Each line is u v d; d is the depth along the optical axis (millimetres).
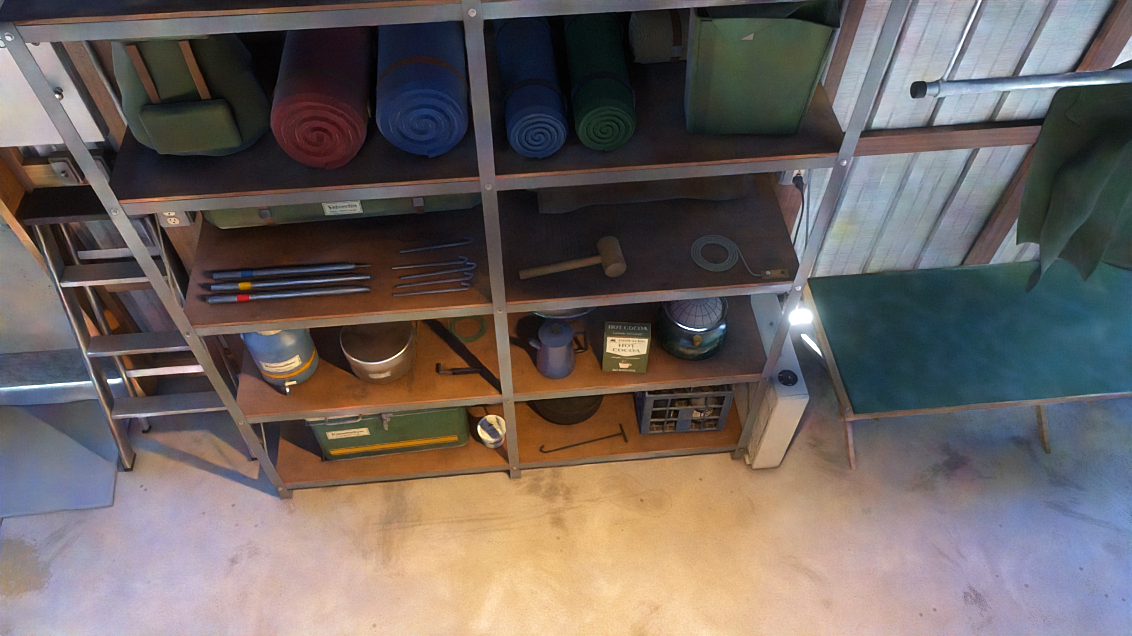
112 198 2018
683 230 2651
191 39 1875
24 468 3400
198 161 2109
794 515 3283
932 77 2888
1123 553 3195
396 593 3103
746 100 2083
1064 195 2375
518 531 3244
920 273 3458
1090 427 3515
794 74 2024
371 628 3028
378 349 2823
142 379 3506
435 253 2595
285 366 2800
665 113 2218
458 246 2612
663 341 2961
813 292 3402
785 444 3235
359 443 3203
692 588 3113
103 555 3191
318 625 3035
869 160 3173
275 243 2619
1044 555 3190
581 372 2934
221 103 1966
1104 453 3444
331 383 2908
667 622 3040
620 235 2639
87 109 2359
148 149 2135
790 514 3286
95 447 3455
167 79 1925
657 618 3048
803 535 3235
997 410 3563
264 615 3057
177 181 2067
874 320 3332
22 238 2759
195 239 2810
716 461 3421
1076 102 2260
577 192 2607
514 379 2917
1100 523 3266
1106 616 3056
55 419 3530
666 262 2573
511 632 3019
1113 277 3451
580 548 3204
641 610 3065
